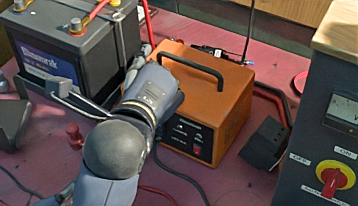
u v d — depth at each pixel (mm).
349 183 570
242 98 762
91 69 796
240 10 994
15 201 752
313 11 870
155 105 593
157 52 817
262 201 742
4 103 860
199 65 732
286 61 975
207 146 742
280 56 987
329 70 474
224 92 744
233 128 784
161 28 1065
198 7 1055
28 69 895
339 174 555
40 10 817
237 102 740
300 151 589
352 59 443
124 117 545
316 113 527
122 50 839
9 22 807
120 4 819
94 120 868
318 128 542
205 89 750
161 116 600
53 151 825
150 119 547
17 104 858
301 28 938
